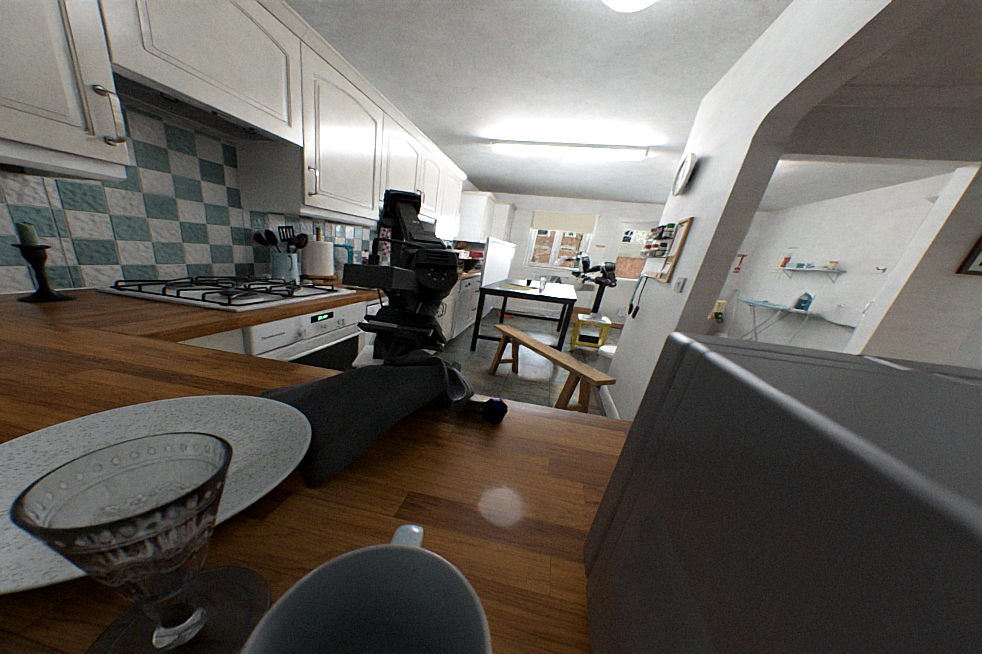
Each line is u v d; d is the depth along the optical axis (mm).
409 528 196
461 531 278
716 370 133
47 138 679
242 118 1051
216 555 237
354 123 1561
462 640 154
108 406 407
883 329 1892
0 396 405
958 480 61
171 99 941
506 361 2619
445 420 455
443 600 167
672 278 1595
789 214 4171
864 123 1625
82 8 683
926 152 1614
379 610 182
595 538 231
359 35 1543
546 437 438
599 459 400
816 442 82
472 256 4189
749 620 89
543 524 294
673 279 1579
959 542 53
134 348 595
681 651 110
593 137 2504
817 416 86
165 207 1174
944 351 1868
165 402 393
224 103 989
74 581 211
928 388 121
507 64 1657
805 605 75
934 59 1321
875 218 3004
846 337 3003
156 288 1093
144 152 1082
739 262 4846
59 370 486
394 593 179
